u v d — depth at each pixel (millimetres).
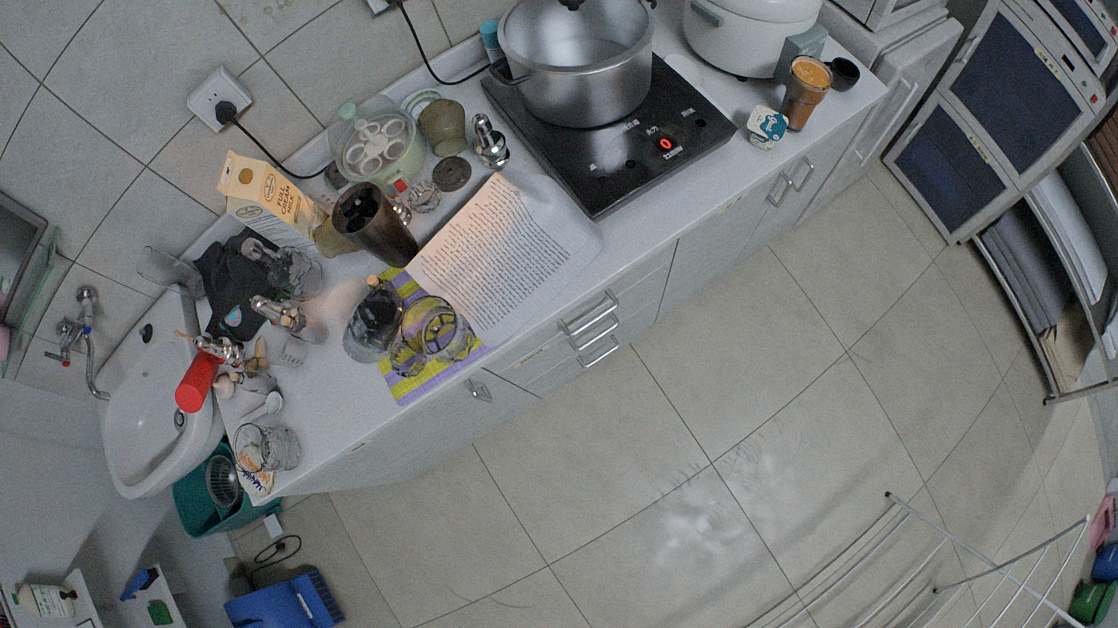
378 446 798
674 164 646
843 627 1018
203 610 1025
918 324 1283
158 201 636
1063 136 584
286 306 686
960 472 1088
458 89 831
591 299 763
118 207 571
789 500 1205
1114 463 745
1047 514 880
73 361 694
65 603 432
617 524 1273
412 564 1312
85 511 782
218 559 1279
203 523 1303
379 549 1340
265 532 1404
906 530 1080
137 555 905
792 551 1151
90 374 602
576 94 608
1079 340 885
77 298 600
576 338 930
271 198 598
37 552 464
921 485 1116
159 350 777
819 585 1093
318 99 722
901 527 1088
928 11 702
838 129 716
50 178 403
